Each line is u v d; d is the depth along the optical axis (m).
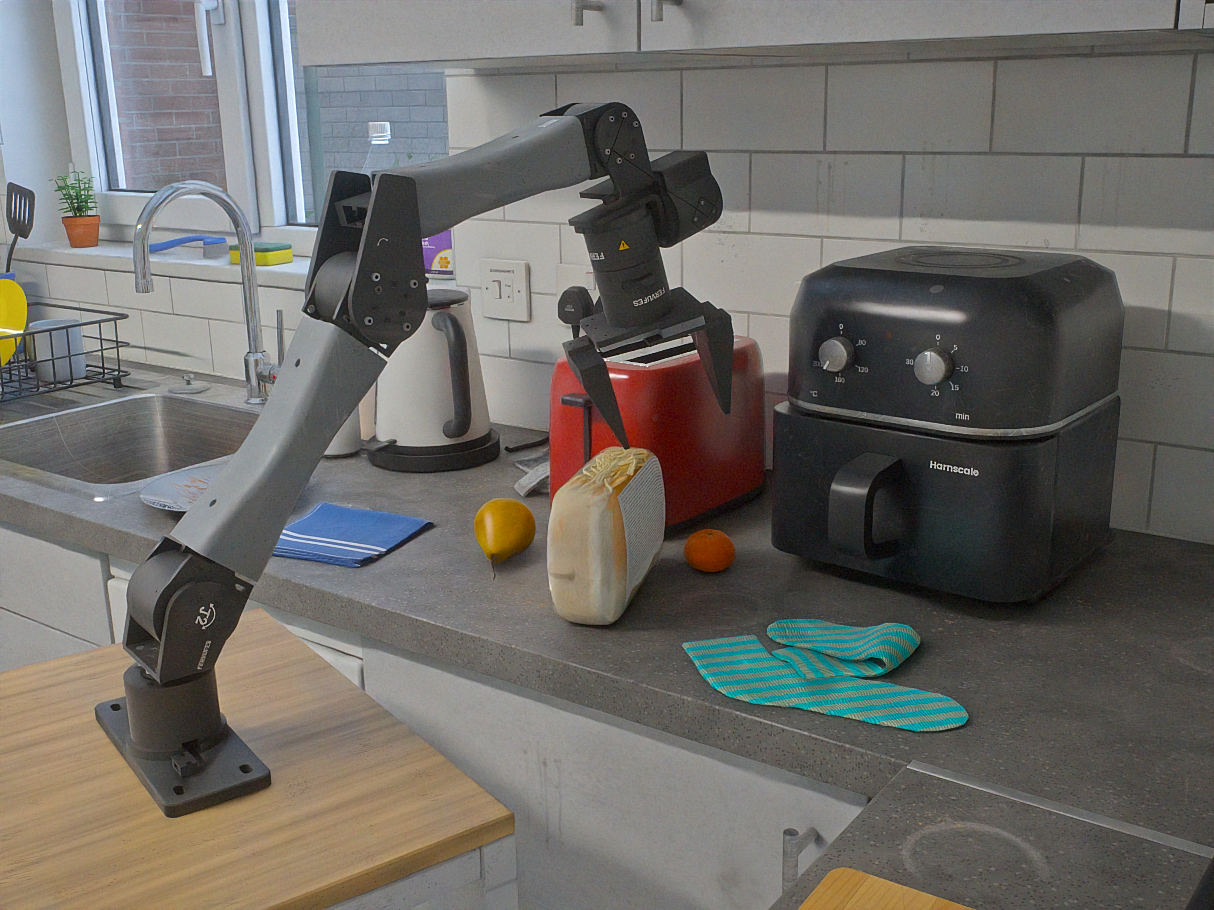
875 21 1.111
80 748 0.954
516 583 1.276
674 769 1.082
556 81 1.705
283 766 0.923
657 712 1.049
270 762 0.929
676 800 1.089
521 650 1.125
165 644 0.888
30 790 0.897
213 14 2.239
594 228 1.081
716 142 1.585
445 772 0.910
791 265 1.564
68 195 2.474
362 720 0.989
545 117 1.059
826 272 1.206
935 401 1.127
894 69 1.431
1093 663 1.074
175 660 0.895
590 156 1.045
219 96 2.296
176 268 2.276
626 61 1.569
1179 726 0.965
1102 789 0.881
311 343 0.941
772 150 1.543
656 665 1.086
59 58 2.587
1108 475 1.265
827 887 0.749
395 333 0.953
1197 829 0.831
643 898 1.139
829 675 1.048
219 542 0.904
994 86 1.372
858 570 1.292
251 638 1.145
